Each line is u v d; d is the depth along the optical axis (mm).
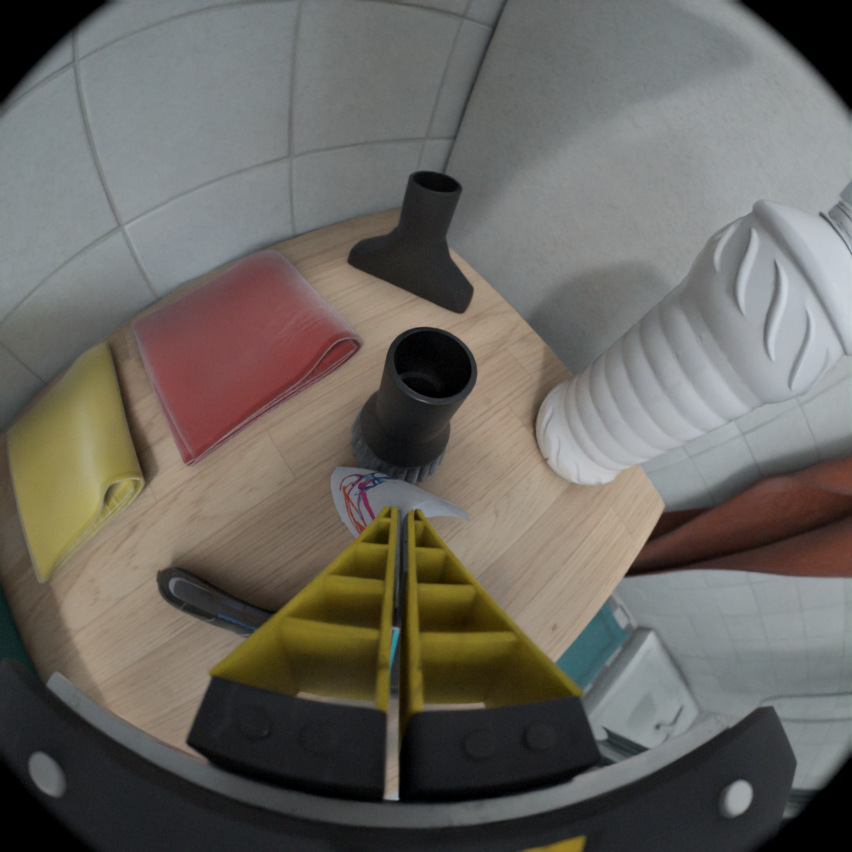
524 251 301
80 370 159
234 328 211
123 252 158
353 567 74
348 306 251
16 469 117
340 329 204
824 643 260
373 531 84
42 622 98
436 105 217
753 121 60
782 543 321
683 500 646
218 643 146
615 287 246
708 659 720
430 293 262
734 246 76
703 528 545
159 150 115
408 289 266
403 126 226
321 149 206
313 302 216
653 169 152
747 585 525
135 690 112
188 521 168
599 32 85
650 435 152
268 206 228
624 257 222
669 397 130
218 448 189
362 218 299
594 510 234
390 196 308
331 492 198
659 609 877
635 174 166
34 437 135
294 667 51
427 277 248
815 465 281
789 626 393
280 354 205
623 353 156
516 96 184
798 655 348
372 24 106
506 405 249
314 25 90
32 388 151
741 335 83
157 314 196
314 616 58
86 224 112
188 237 196
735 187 109
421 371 170
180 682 127
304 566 178
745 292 76
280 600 167
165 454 178
